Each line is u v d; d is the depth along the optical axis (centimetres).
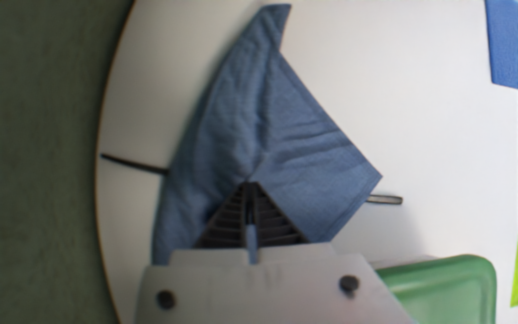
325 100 19.8
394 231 23.0
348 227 20.2
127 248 8.0
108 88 7.5
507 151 34.8
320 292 6.2
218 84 12.6
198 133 11.6
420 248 24.7
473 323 19.6
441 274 17.6
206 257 6.0
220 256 6.4
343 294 6.4
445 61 28.7
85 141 5.3
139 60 9.6
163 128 11.3
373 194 21.8
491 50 33.7
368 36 22.6
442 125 27.8
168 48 11.3
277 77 17.1
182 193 11.0
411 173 24.8
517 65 37.6
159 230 9.8
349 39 21.4
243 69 13.5
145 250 9.2
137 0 8.4
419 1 26.8
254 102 13.7
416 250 24.4
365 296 6.6
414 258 24.1
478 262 20.1
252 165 13.9
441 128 27.7
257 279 5.7
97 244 5.7
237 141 12.9
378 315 6.0
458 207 28.4
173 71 11.7
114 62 7.7
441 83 28.1
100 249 6.0
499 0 36.1
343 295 6.4
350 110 21.2
